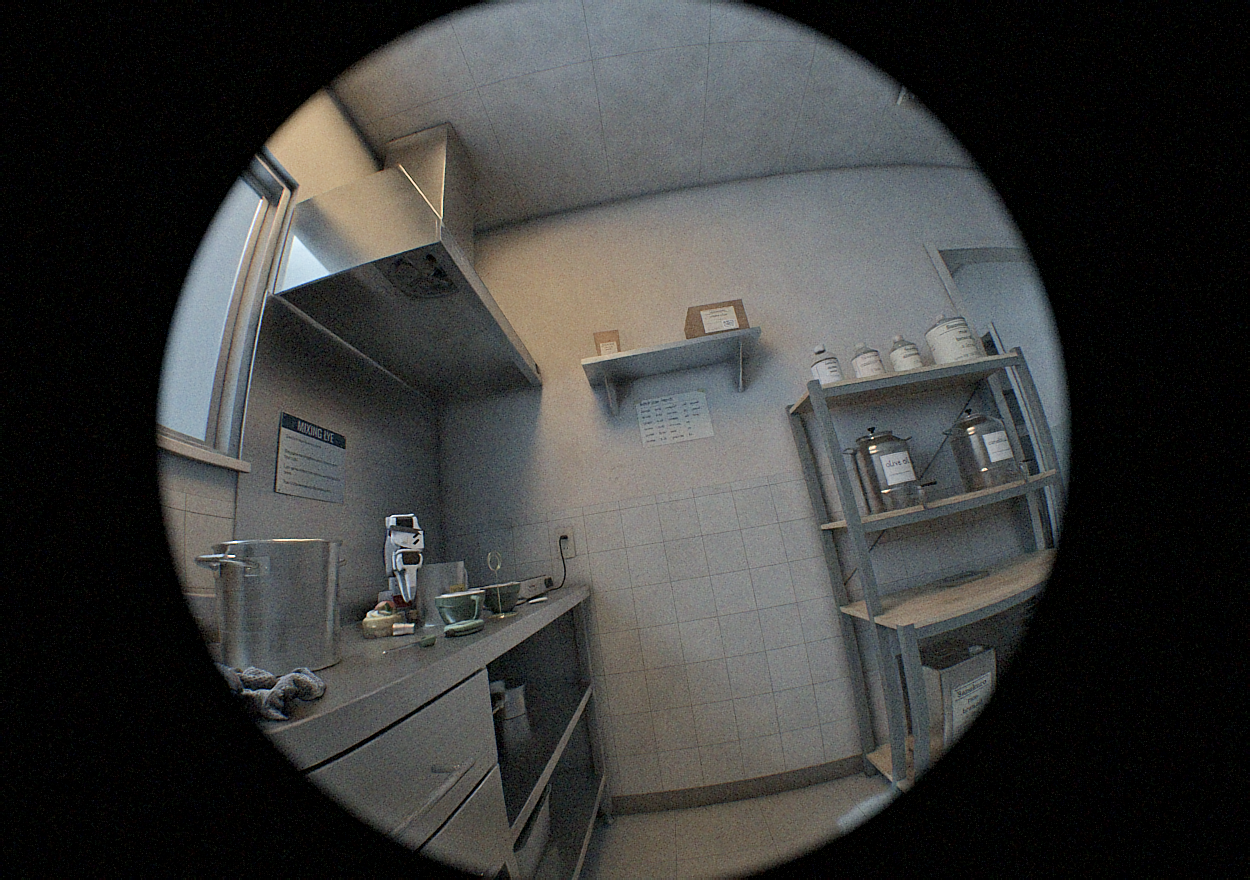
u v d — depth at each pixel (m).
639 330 1.787
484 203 1.887
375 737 0.333
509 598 0.946
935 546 1.407
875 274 1.737
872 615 1.118
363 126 1.377
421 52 1.155
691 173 1.894
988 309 2.692
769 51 1.317
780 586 1.442
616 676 1.422
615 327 1.805
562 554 1.466
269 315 0.917
